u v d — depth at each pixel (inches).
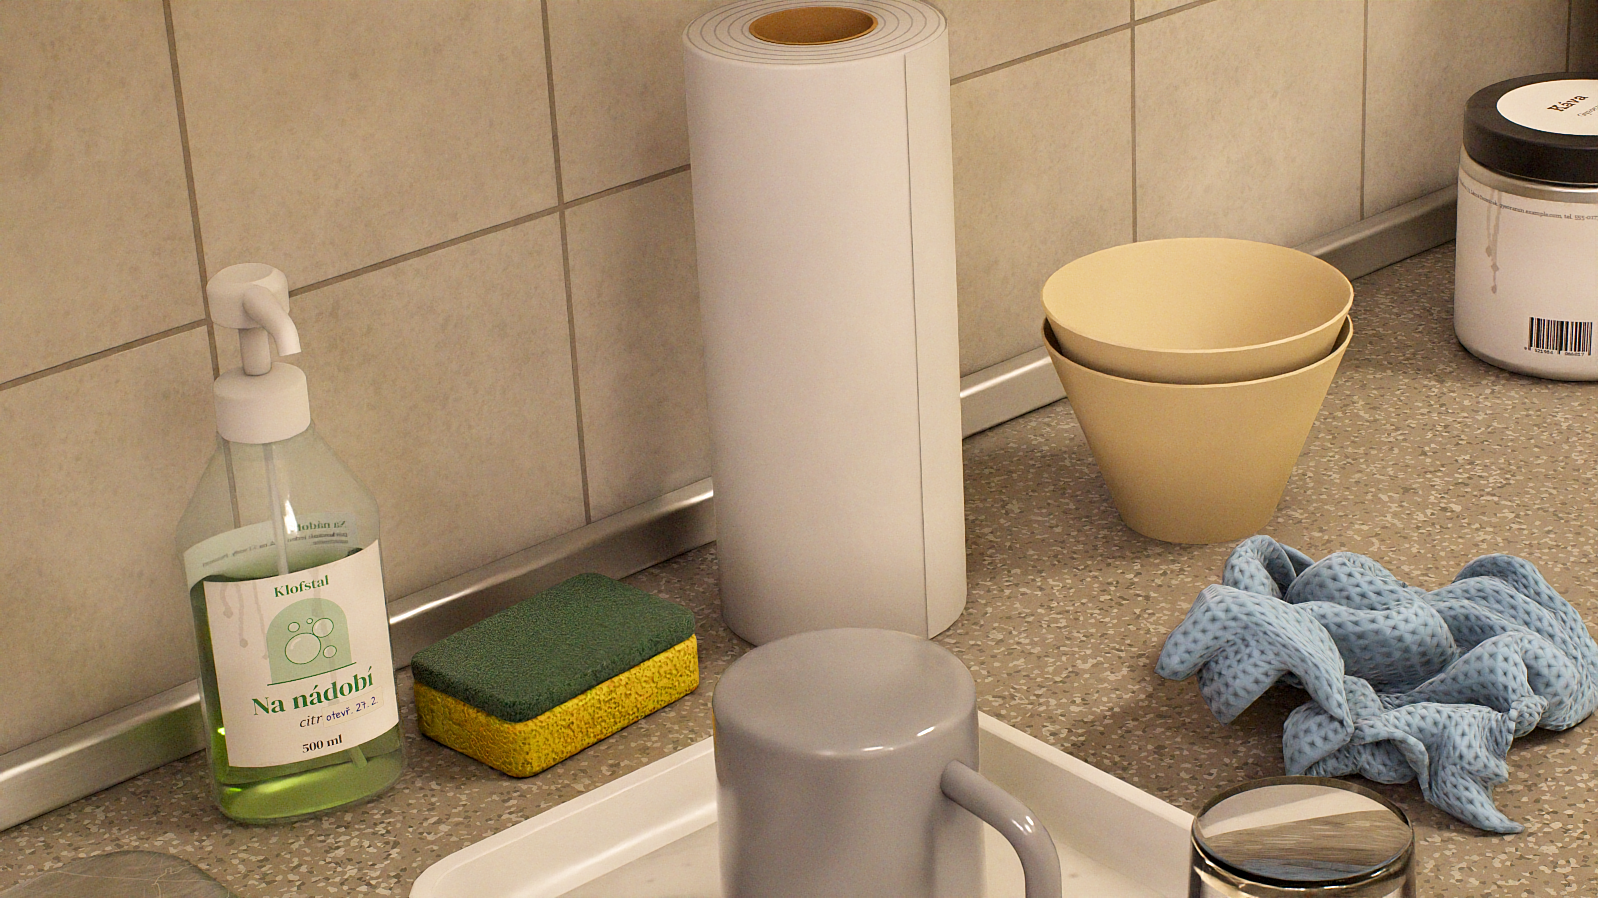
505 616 45.58
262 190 43.57
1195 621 42.21
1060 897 36.48
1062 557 49.04
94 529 43.36
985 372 53.54
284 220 43.94
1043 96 52.87
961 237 52.56
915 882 36.97
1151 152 54.97
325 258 44.55
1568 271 53.10
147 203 42.47
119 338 42.78
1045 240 53.88
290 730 42.33
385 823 42.85
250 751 42.37
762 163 43.49
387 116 44.56
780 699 37.15
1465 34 59.67
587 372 48.21
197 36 42.25
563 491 48.56
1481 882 40.13
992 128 52.32
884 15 44.69
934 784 36.68
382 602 42.61
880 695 37.12
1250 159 56.71
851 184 43.48
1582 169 52.40
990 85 52.01
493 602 47.55
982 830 37.95
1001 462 52.32
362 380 45.55
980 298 53.26
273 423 40.95
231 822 43.09
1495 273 53.93
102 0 41.20
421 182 45.25
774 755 36.39
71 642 43.63
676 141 48.06
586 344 48.04
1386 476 51.07
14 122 40.88
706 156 44.17
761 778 36.64
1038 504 50.80
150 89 42.02
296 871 41.86
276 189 43.71
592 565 48.62
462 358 46.60
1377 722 41.24
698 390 49.76
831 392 44.67
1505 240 53.53
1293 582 44.79
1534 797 41.91
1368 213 59.31
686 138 48.17
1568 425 52.48
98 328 42.52
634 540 49.03
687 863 41.30
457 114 45.32
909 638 38.37
